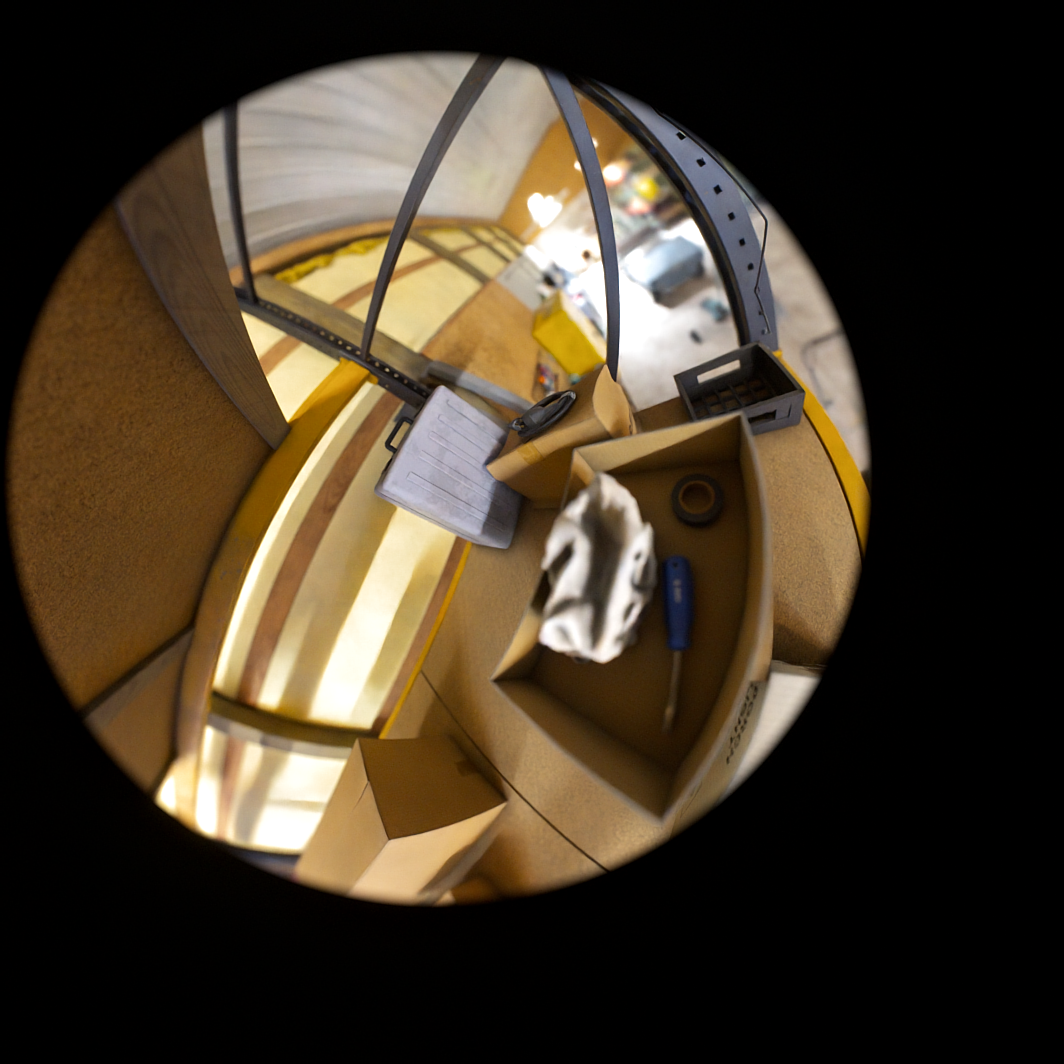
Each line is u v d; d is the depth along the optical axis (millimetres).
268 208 486
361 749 219
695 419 215
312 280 1079
